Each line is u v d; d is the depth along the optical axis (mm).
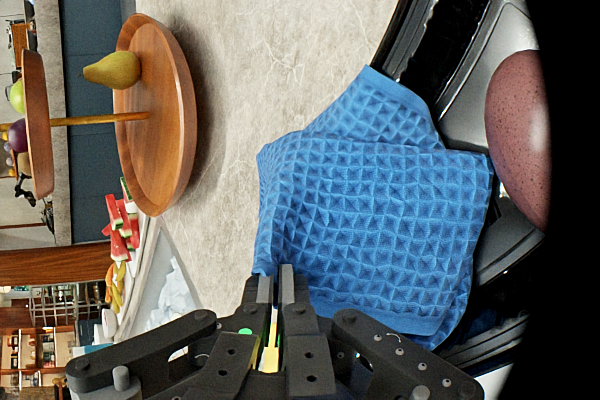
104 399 73
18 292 9229
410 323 53
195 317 90
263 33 218
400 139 82
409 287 59
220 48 299
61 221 2776
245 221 286
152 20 351
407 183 71
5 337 4532
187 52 384
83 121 475
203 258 390
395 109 80
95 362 84
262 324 73
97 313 4795
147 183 515
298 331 61
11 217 6365
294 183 123
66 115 2274
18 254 2975
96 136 2324
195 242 417
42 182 406
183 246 463
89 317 4748
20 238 3125
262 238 120
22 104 417
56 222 2782
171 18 412
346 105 107
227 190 323
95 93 2129
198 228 407
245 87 265
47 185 419
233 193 310
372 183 88
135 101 537
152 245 625
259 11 215
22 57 393
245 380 54
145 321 808
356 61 122
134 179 582
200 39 340
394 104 79
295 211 117
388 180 80
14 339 4294
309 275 101
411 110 72
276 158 149
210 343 84
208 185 372
